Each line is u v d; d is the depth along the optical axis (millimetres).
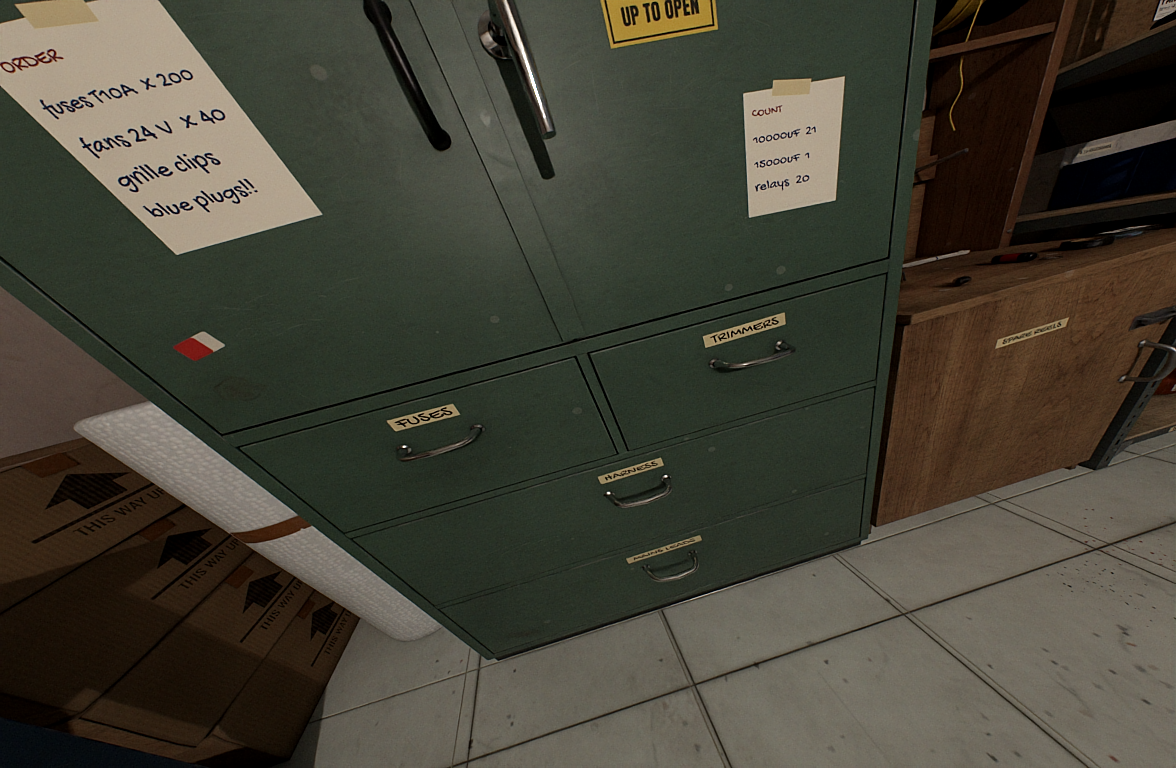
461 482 479
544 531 558
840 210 394
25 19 227
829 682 574
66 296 301
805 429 559
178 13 238
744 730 543
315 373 371
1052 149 905
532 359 411
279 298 332
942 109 768
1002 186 735
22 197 267
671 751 540
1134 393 721
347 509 465
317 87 268
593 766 546
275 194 294
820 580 741
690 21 290
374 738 660
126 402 779
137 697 520
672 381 464
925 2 315
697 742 543
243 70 257
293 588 808
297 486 434
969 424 651
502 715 644
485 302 369
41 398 743
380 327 361
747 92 323
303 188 296
